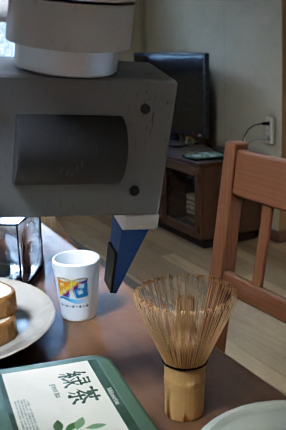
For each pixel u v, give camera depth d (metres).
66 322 0.595
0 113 0.343
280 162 0.900
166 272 2.693
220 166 2.896
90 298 0.592
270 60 2.875
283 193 0.897
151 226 0.421
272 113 2.930
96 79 0.352
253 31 2.948
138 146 0.378
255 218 3.069
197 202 2.906
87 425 0.324
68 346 0.546
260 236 0.950
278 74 2.841
